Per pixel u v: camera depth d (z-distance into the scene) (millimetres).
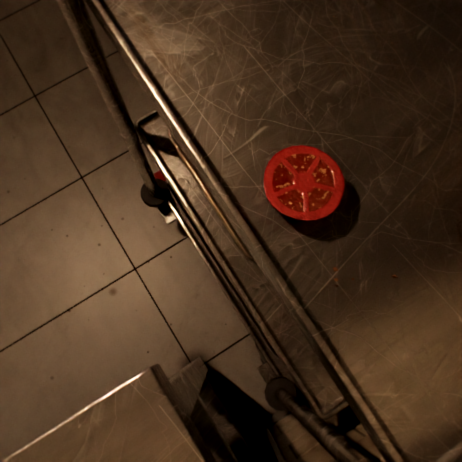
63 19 1393
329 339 351
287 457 766
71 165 1276
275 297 681
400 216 376
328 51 414
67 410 1119
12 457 274
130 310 1181
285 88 404
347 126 395
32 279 1197
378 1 428
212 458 302
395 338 352
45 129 1302
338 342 351
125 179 1267
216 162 386
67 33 1381
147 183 943
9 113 1313
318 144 391
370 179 384
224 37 416
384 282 363
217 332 1170
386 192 381
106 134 1300
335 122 396
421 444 333
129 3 424
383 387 343
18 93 1329
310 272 364
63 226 1233
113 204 1249
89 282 1197
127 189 1260
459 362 348
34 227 1231
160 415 281
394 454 321
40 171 1271
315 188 352
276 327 671
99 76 554
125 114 661
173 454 276
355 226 374
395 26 421
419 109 400
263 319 672
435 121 398
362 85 405
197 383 701
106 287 1195
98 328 1169
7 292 1188
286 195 350
